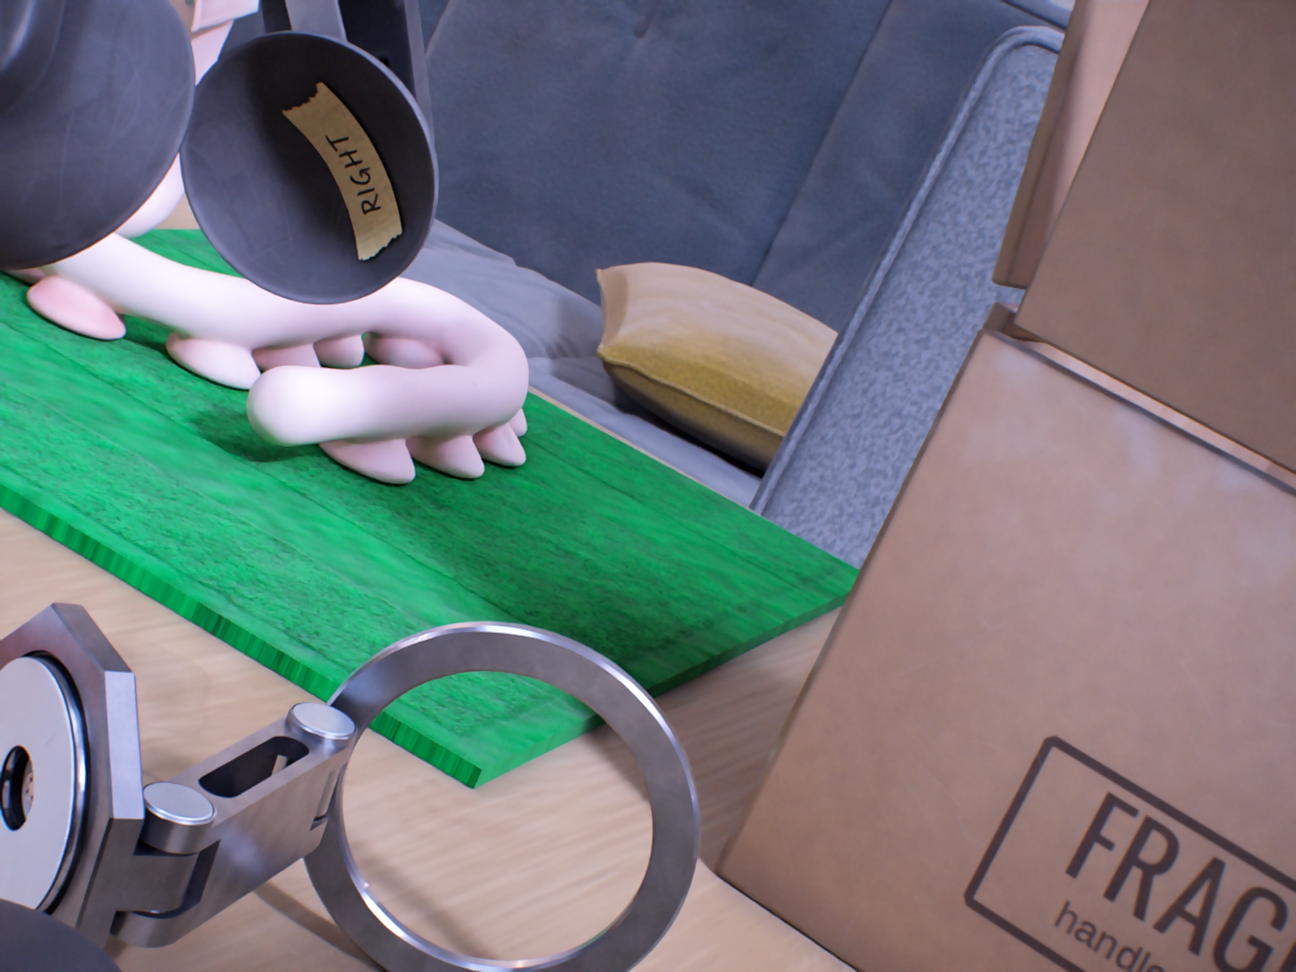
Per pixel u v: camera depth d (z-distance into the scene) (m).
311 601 0.497
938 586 0.443
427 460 0.619
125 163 0.290
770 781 0.459
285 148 0.381
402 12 0.374
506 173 2.975
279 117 0.379
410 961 0.371
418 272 2.563
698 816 0.359
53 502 0.486
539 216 2.959
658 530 0.662
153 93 0.292
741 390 2.288
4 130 0.289
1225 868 0.418
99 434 0.537
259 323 0.610
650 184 2.901
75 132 0.288
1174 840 0.422
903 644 0.446
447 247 2.737
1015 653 0.436
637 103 2.907
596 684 0.355
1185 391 0.418
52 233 0.292
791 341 2.385
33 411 0.533
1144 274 0.419
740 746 0.541
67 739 0.316
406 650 0.358
